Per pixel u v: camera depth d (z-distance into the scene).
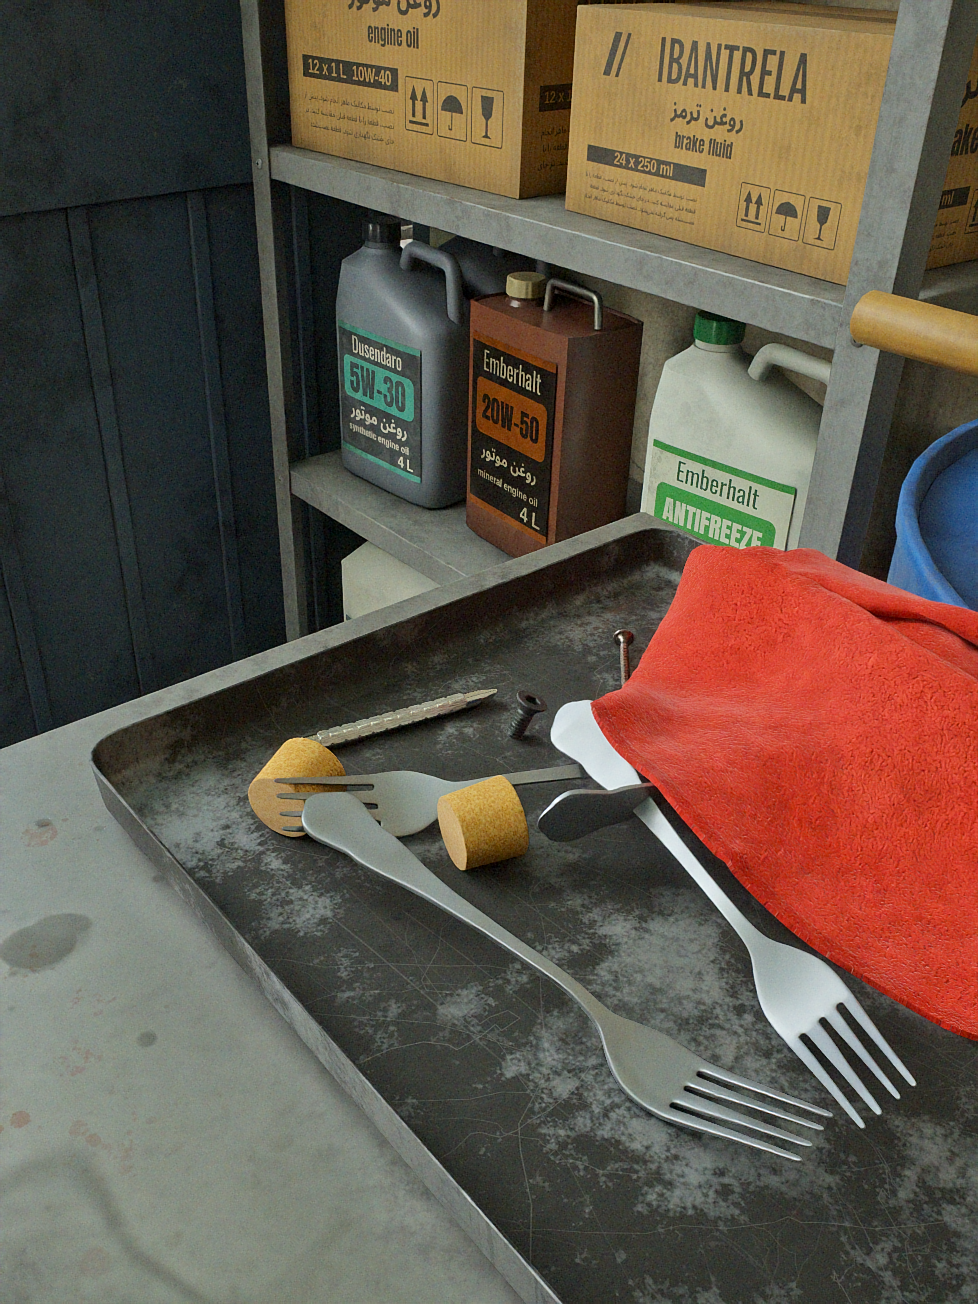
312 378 1.670
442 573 1.283
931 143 0.717
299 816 0.341
